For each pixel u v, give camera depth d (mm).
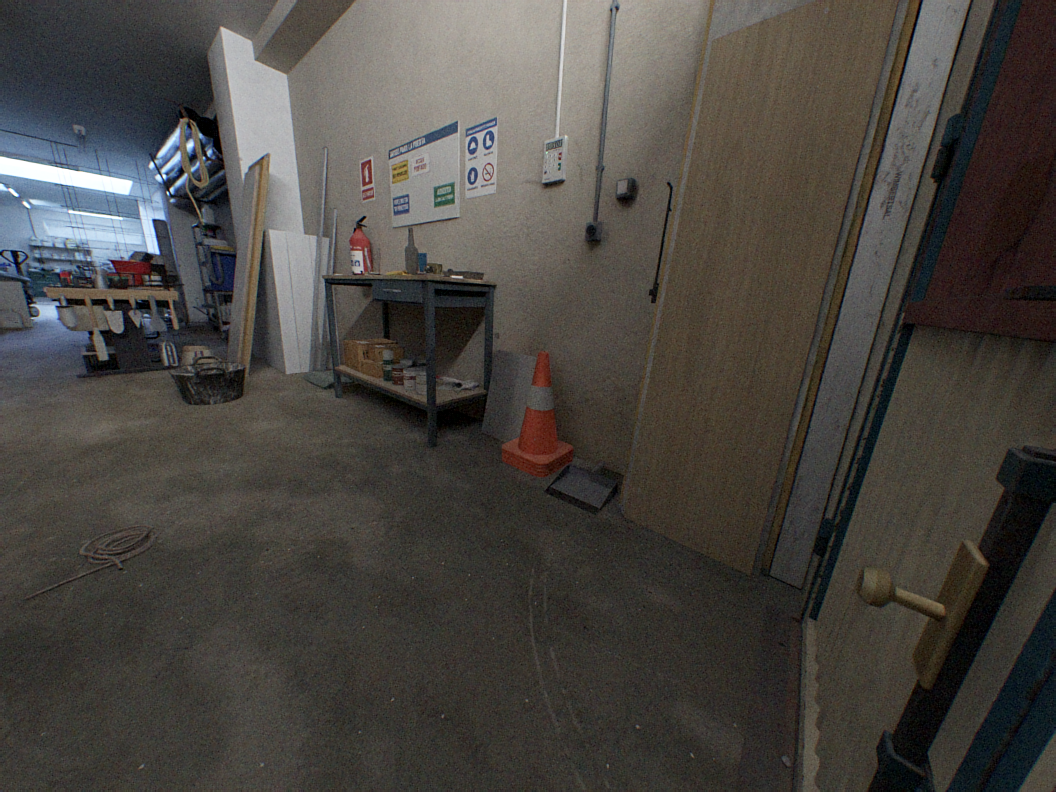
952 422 421
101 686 684
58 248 11913
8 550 1005
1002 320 316
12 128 5082
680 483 1168
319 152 3063
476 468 1618
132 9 2711
